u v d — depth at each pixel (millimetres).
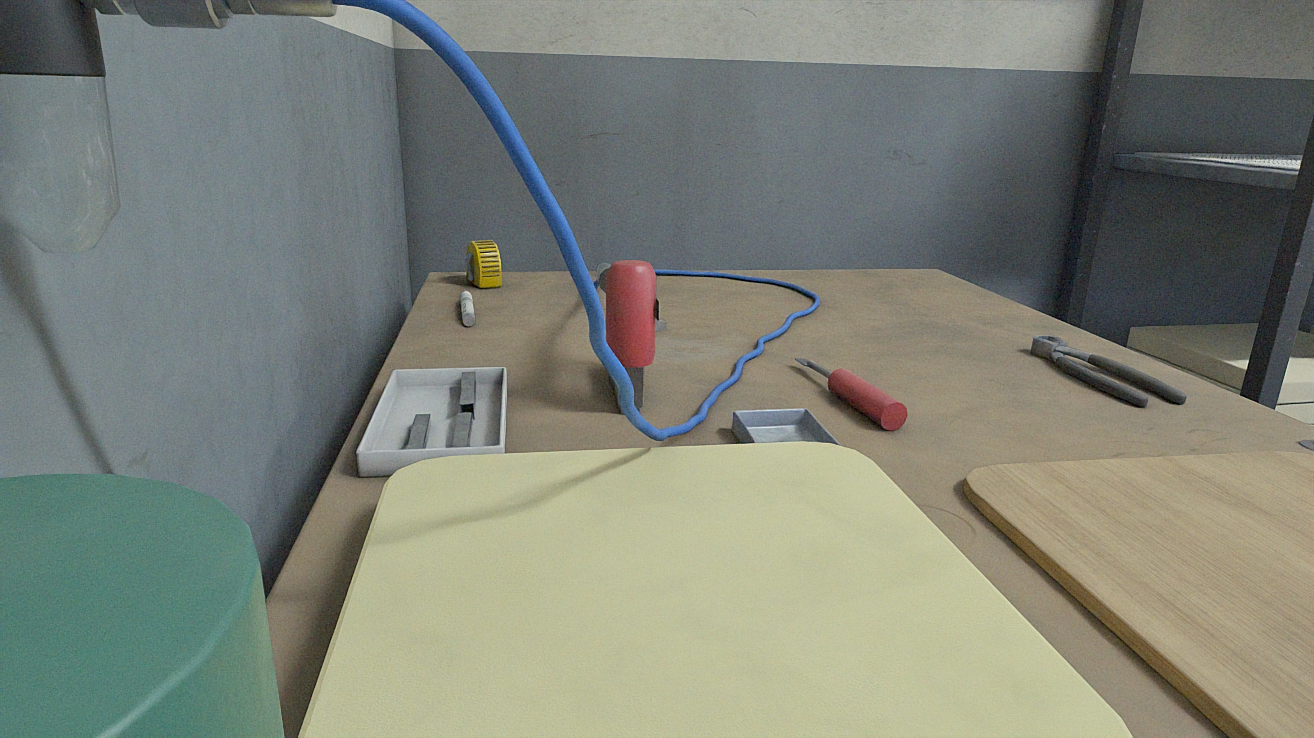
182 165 502
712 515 505
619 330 732
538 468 562
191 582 87
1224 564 519
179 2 272
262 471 639
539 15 1399
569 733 330
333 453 874
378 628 391
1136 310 1763
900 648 386
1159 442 738
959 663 377
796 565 453
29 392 342
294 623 457
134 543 95
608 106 1462
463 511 502
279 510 680
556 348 965
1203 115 1646
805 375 893
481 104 317
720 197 1545
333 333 889
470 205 1479
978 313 1179
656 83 1463
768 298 1235
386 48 1300
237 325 591
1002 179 1622
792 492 537
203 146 536
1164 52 1592
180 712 74
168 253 479
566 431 728
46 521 99
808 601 421
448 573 437
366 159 1106
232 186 589
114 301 414
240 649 84
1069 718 345
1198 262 1750
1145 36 1576
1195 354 1497
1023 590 507
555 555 456
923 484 645
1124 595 483
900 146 1569
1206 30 1592
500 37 1400
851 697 354
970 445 721
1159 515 580
